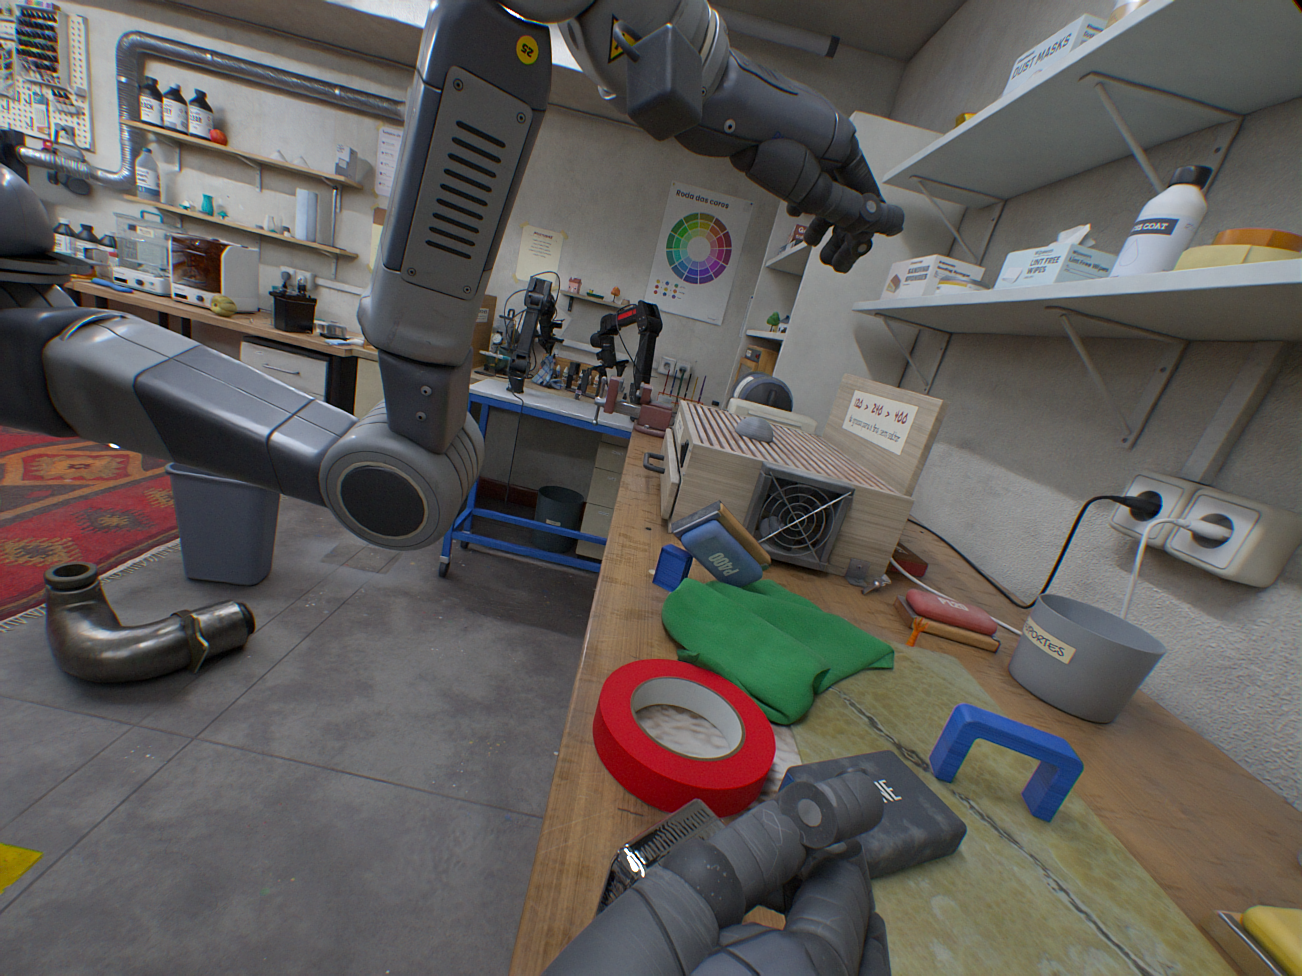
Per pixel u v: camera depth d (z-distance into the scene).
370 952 0.989
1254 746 0.558
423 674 1.697
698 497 0.744
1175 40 0.621
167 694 1.397
